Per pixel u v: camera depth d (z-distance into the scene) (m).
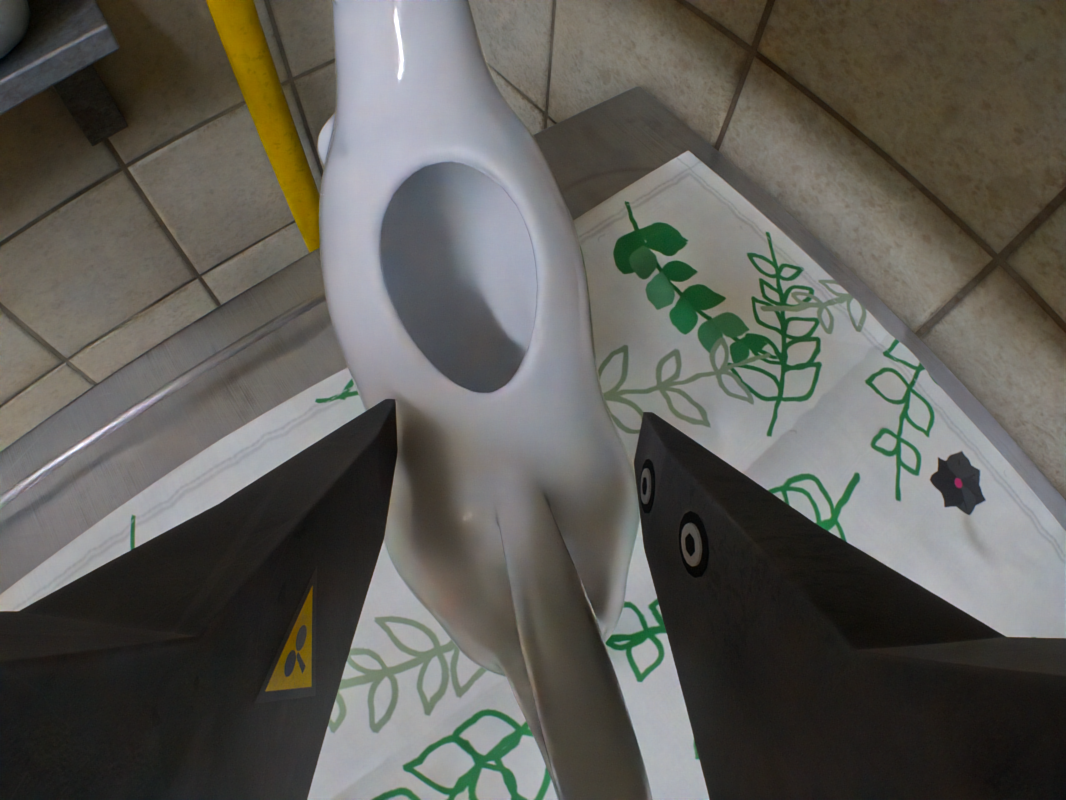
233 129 0.468
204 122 0.447
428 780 0.202
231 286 0.604
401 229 0.145
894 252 0.280
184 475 0.243
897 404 0.273
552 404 0.099
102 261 0.474
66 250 0.441
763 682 0.060
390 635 0.223
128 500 0.238
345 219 0.102
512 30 0.426
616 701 0.074
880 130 0.248
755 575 0.062
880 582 0.056
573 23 0.370
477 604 0.099
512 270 0.145
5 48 0.206
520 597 0.081
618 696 0.075
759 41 0.273
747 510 0.069
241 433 0.252
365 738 0.208
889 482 0.258
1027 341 0.242
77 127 0.374
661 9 0.307
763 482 0.253
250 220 0.555
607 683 0.075
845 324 0.289
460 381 0.144
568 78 0.410
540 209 0.104
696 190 0.319
